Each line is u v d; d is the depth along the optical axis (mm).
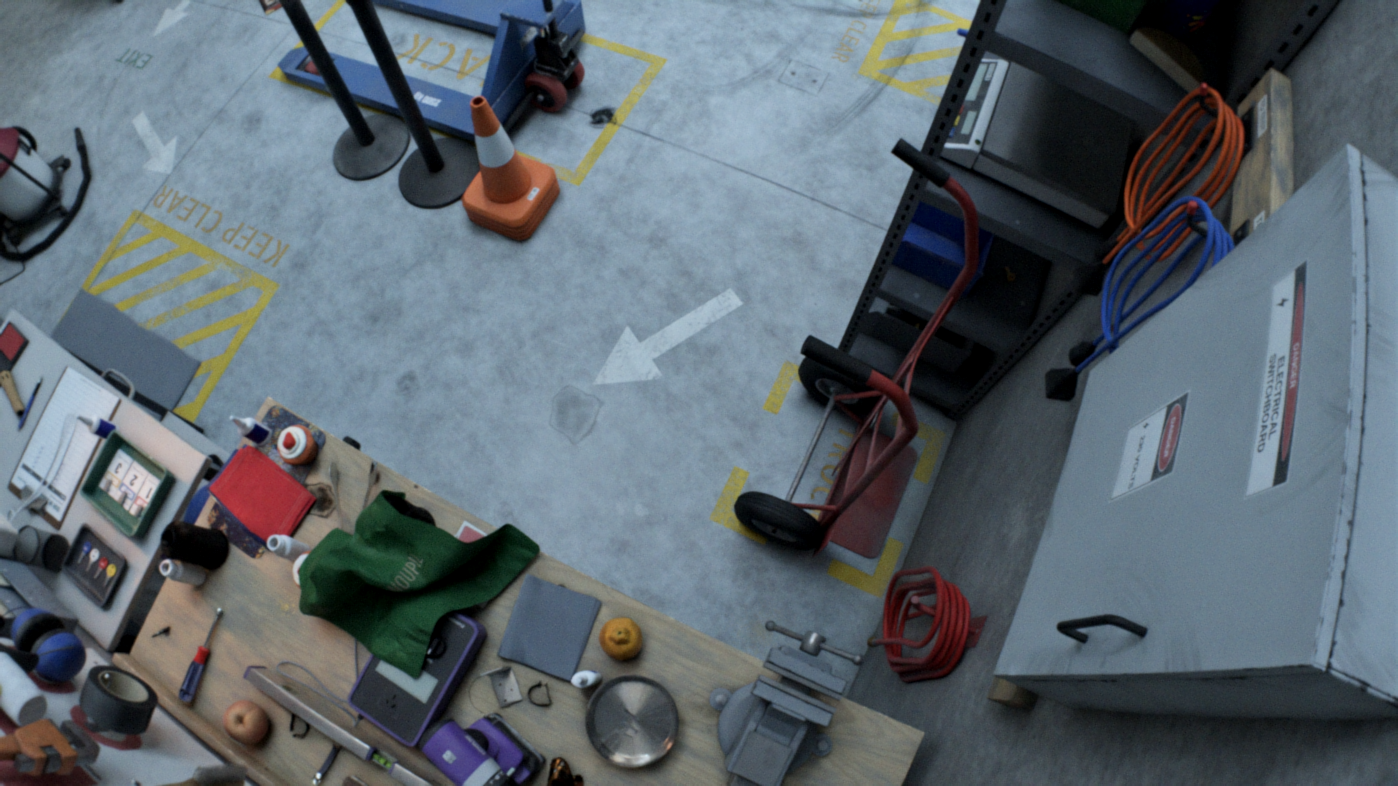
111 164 2675
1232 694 435
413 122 2275
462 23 2804
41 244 2505
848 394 2101
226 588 1224
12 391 1308
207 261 2488
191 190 2604
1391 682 312
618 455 2245
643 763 1106
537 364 2342
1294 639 341
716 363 2343
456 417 2284
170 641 1187
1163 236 862
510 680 1181
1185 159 940
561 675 1176
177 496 1260
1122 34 1033
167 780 835
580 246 2483
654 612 1224
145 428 1305
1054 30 1027
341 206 2554
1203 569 473
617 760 1112
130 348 2365
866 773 1134
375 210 2544
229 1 2999
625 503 2197
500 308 2407
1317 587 340
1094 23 1039
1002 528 1370
